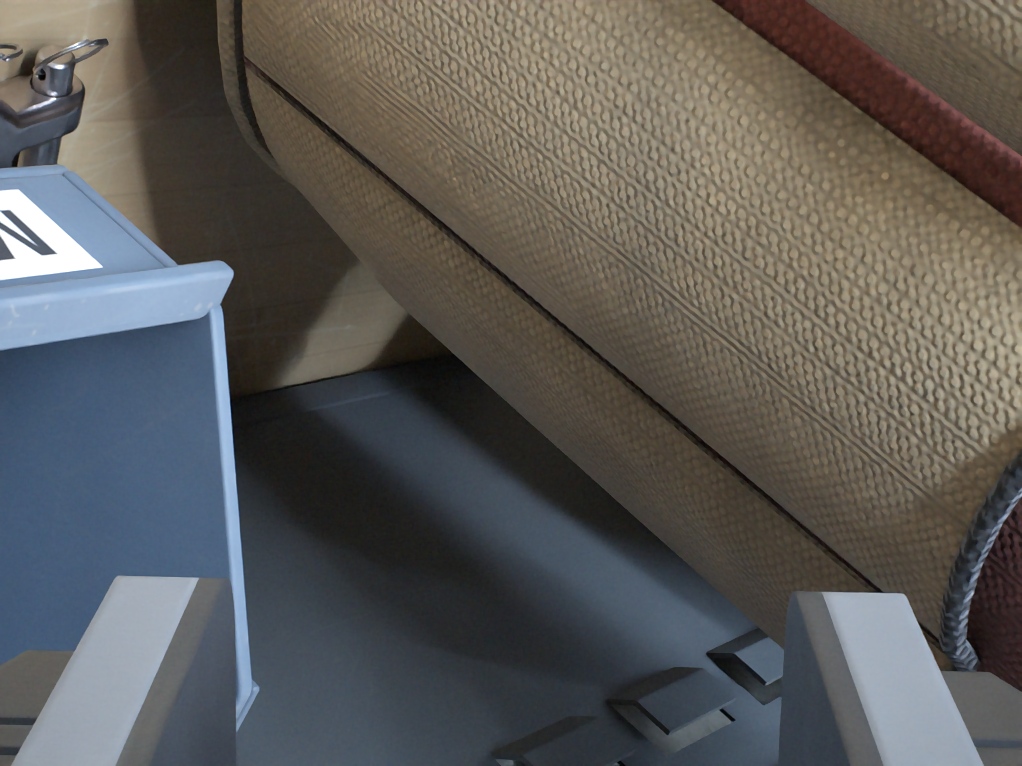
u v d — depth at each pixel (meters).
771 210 0.356
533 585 0.607
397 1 0.396
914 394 0.348
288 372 0.632
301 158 0.453
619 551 0.645
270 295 0.598
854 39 0.352
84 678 0.121
